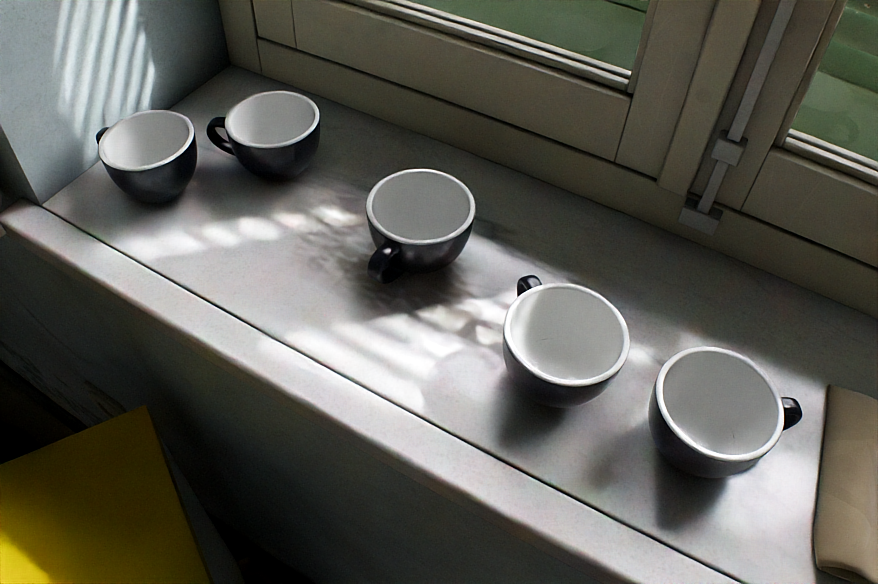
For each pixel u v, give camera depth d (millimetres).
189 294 552
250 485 889
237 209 616
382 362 511
